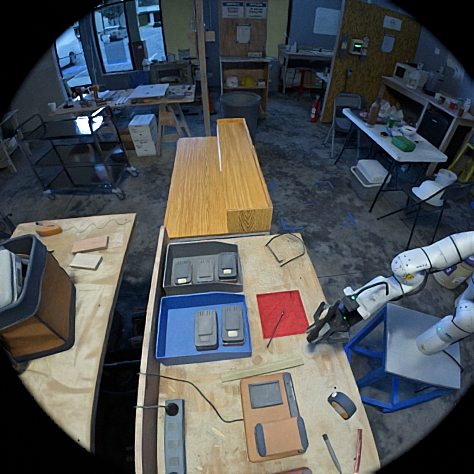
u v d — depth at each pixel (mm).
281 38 5490
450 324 731
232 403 684
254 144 3601
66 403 527
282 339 828
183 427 616
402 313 1011
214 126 4055
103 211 2463
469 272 1672
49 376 569
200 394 699
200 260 1001
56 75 3542
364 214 2527
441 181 2808
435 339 807
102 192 2696
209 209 1383
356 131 4120
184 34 5160
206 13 4776
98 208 2496
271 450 510
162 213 2458
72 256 870
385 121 2511
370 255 2130
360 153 3519
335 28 5260
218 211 1372
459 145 2920
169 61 5177
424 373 826
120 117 4360
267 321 872
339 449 592
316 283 993
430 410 1238
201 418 651
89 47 4789
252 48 3773
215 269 1025
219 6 3252
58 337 584
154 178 2906
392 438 1154
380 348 1548
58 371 583
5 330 467
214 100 5086
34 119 3988
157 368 718
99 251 893
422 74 3273
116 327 1563
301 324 867
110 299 754
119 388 1317
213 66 5649
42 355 593
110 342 1448
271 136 3819
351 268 2025
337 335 839
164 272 895
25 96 3615
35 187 2773
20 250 604
